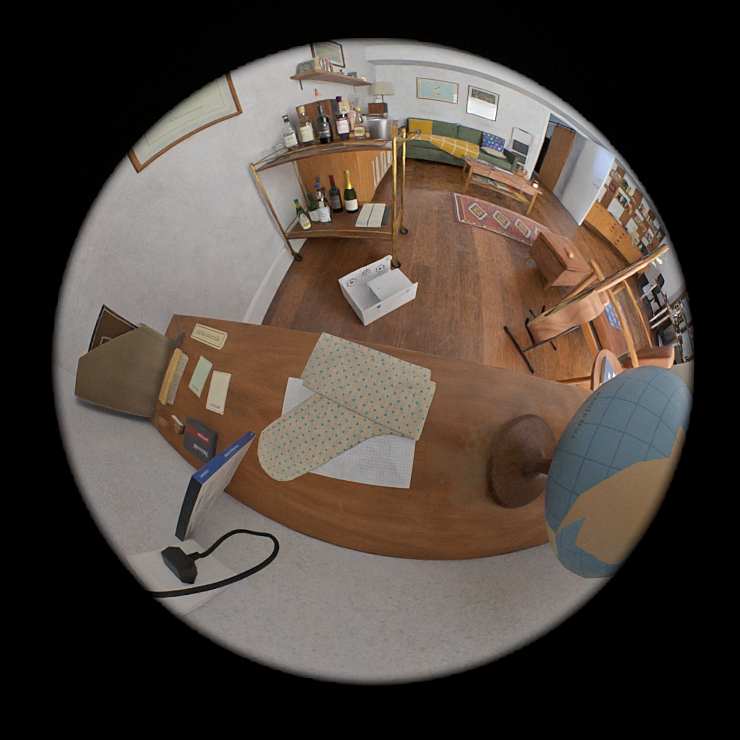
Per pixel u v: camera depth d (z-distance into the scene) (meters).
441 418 0.286
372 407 0.290
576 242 1.368
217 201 0.511
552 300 1.076
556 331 0.657
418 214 1.414
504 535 0.204
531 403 0.277
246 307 0.990
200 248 0.551
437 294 1.122
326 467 0.273
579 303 0.491
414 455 0.271
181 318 0.405
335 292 1.172
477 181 1.450
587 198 1.031
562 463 0.099
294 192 1.016
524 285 1.124
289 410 0.304
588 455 0.070
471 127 1.376
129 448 0.145
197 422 0.289
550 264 0.930
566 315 0.595
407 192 1.576
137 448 0.169
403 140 0.423
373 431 0.284
